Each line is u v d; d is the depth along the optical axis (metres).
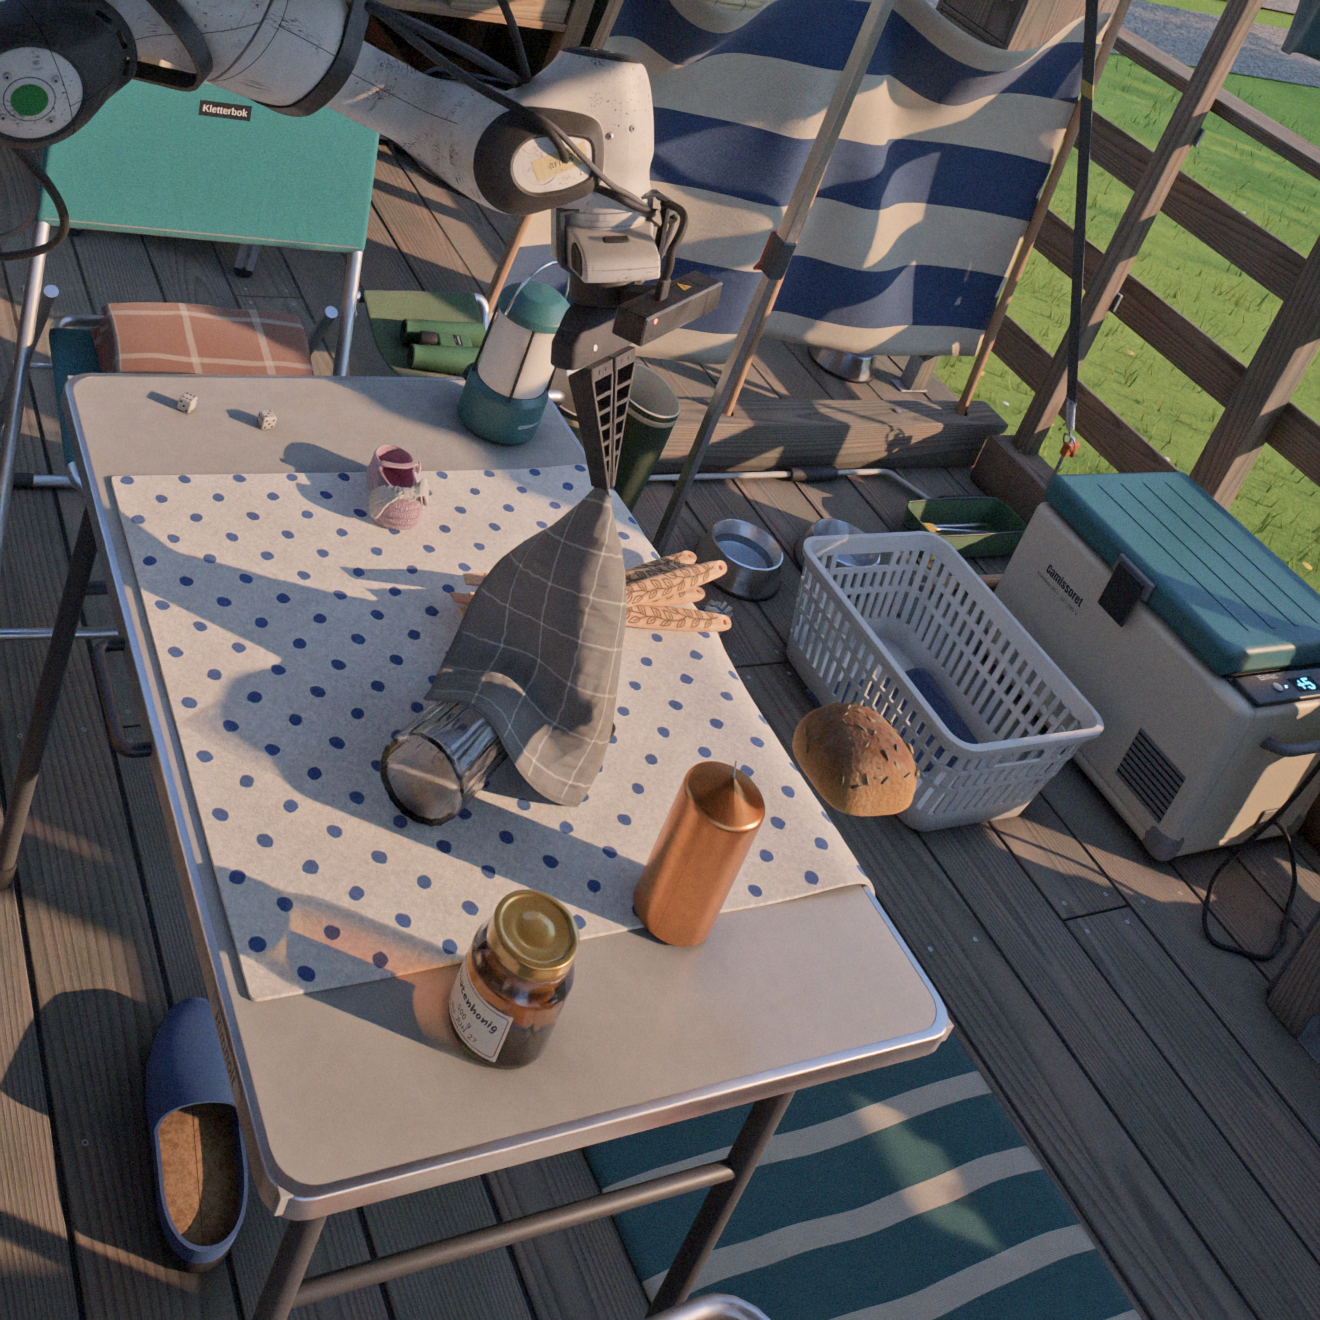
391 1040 1.156
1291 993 2.386
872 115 3.105
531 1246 1.754
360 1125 1.093
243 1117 1.084
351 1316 1.634
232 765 1.331
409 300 2.666
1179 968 2.436
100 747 2.178
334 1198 1.047
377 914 1.244
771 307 3.189
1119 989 2.357
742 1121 1.966
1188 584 2.675
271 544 1.593
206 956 1.176
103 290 3.182
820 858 1.434
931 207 3.386
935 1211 1.939
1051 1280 1.904
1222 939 2.517
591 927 1.296
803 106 3.028
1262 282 3.229
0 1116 1.703
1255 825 2.689
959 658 2.966
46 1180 1.660
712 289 1.363
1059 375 3.444
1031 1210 1.979
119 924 1.949
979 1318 1.833
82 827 2.055
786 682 2.750
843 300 3.310
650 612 1.645
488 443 1.876
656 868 1.305
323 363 3.192
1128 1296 1.921
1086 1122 2.128
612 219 1.323
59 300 3.103
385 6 1.224
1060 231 3.697
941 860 2.481
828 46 3.010
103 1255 1.614
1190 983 2.415
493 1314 1.679
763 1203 1.880
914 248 3.406
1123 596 2.696
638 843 1.392
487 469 1.829
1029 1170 2.029
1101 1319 1.879
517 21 4.099
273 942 1.194
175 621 1.458
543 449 1.901
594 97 1.305
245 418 1.773
